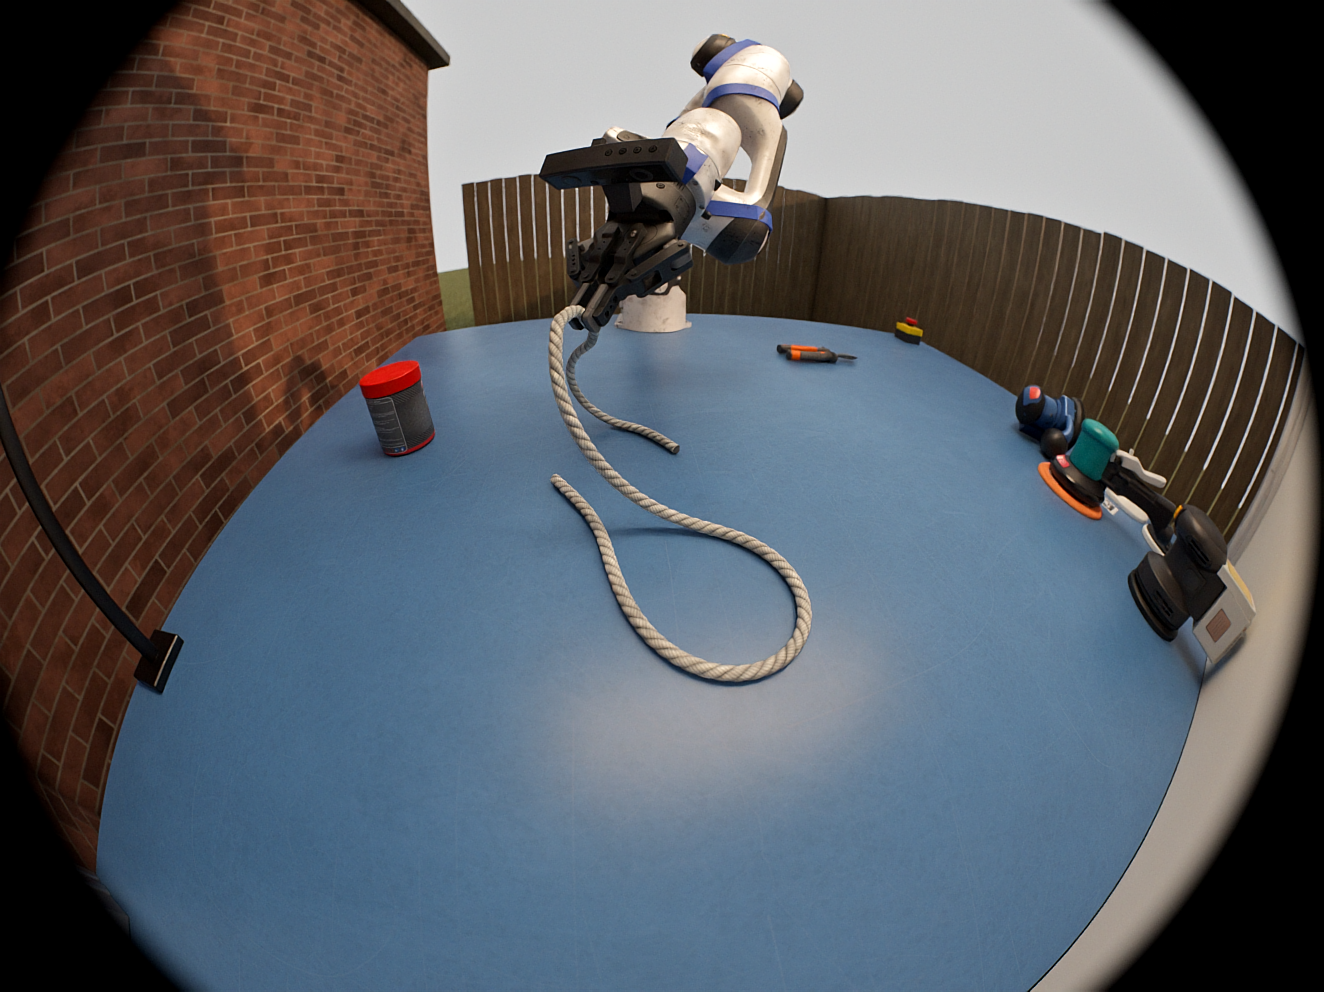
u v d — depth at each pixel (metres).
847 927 0.083
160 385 0.492
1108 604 0.198
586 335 0.797
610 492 0.348
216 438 0.779
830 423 0.476
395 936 0.070
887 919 0.080
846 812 0.135
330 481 0.359
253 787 0.105
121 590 0.330
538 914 0.099
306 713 0.158
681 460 0.392
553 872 0.118
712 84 0.327
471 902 0.098
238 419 0.889
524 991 0.063
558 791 0.153
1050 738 0.128
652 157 0.203
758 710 0.190
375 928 0.070
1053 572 0.247
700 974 0.075
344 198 1.272
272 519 0.302
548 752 0.170
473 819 0.135
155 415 0.487
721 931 0.093
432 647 0.215
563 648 0.223
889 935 0.072
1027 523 0.311
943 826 0.113
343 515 0.313
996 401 0.661
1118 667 0.141
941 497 0.349
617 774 0.162
